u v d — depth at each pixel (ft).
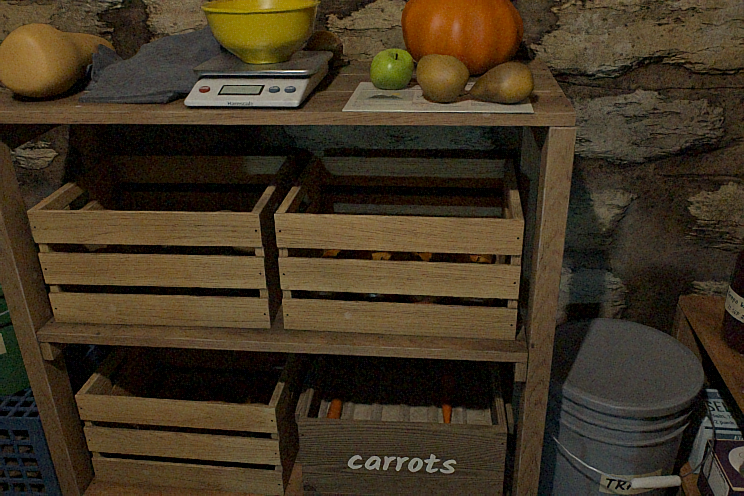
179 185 5.153
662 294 5.081
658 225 4.856
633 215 4.853
